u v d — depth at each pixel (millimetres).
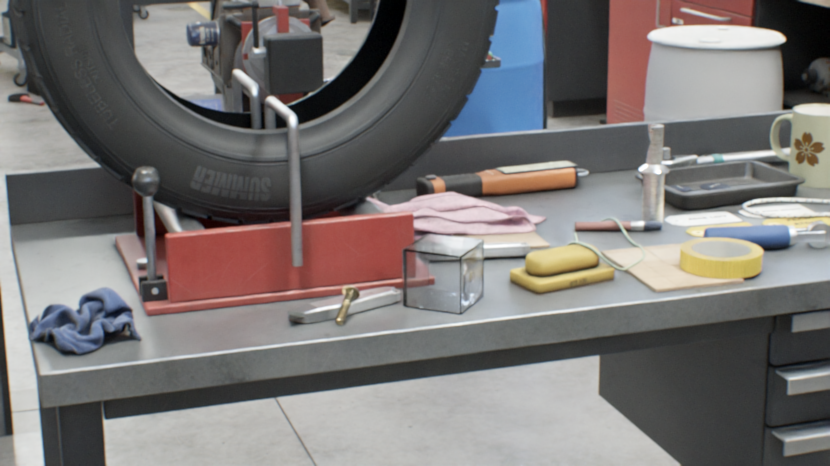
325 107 2041
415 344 1738
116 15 1770
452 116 1934
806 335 1973
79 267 1981
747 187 2257
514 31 4905
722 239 1981
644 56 6145
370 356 1723
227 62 4211
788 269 1947
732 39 4949
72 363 1630
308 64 3937
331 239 1837
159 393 1703
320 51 3939
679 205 2245
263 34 4104
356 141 1890
